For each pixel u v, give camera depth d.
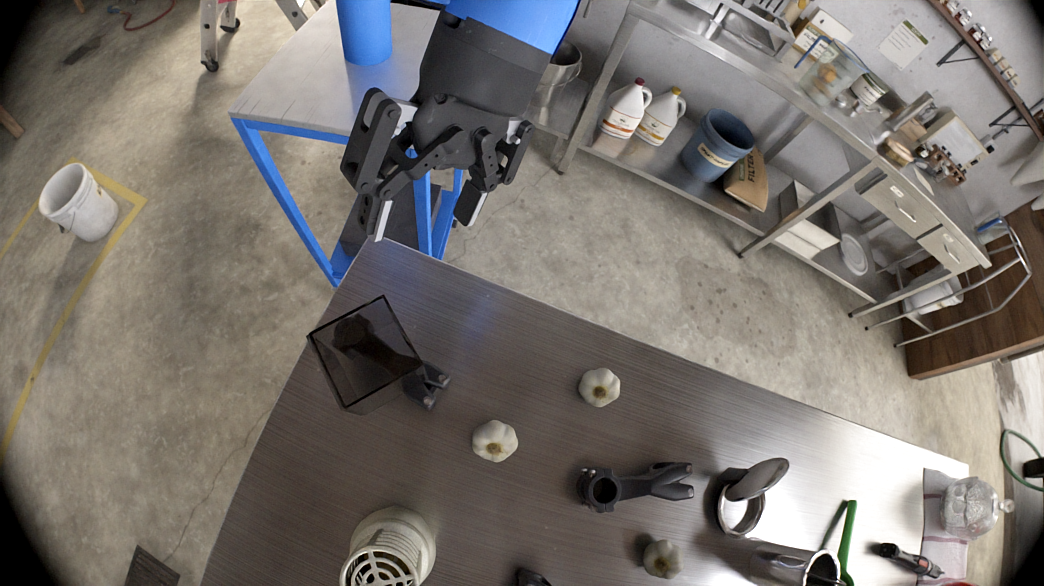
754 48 1.026
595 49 1.724
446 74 0.188
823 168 1.791
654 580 0.362
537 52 0.188
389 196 0.223
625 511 0.393
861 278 1.697
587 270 1.535
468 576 0.328
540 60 0.195
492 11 0.166
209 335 1.068
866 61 1.218
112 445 0.809
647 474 0.390
